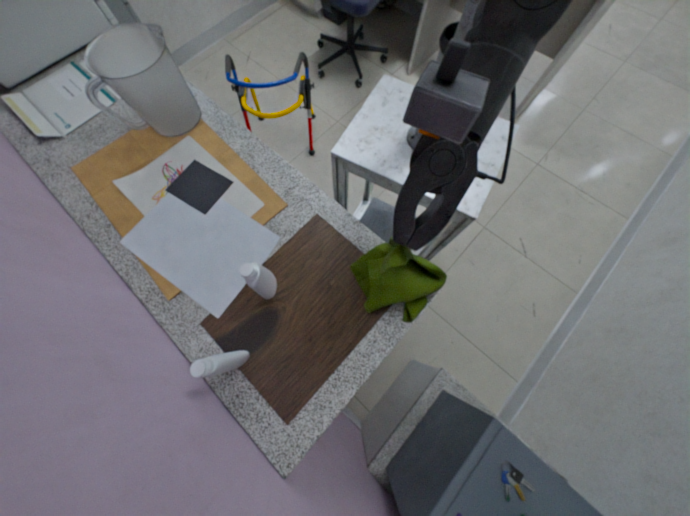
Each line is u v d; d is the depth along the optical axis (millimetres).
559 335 1229
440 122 155
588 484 713
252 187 583
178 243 543
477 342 1271
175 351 472
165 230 553
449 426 657
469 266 1392
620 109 1695
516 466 521
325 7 1435
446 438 631
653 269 1074
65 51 719
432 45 1799
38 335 287
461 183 253
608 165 1566
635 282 1101
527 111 1710
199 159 610
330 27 2016
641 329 920
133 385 333
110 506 215
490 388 1206
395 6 2069
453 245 1431
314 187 584
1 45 640
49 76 709
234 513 300
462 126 151
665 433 660
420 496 559
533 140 1637
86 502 205
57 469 207
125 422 284
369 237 543
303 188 584
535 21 206
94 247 551
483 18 218
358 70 1745
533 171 1567
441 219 271
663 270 1030
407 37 1959
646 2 2005
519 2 202
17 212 440
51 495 193
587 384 933
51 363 273
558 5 199
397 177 649
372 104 726
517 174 1563
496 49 218
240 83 1157
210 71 1898
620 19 1956
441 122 154
